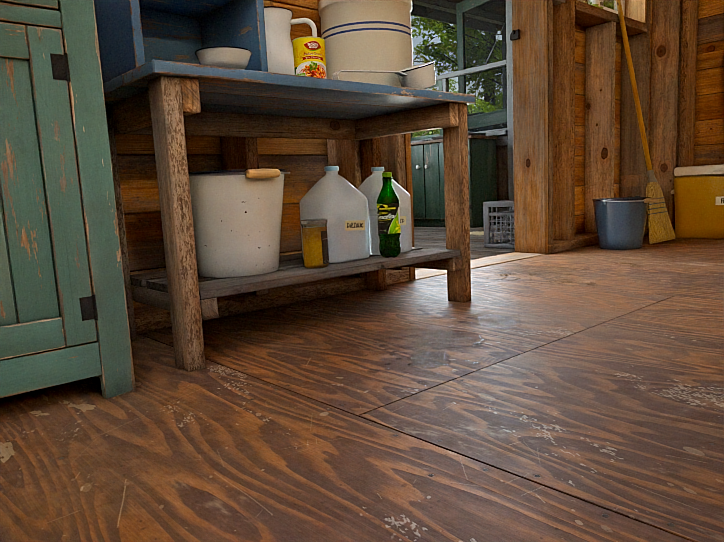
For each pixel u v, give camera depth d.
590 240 3.142
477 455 0.770
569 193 2.974
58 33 0.966
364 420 0.906
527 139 2.846
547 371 1.097
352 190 1.592
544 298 1.784
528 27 2.765
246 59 1.255
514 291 1.923
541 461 0.745
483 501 0.658
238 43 1.471
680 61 3.733
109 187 1.038
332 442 0.832
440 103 1.685
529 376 1.073
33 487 0.742
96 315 1.035
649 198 2.799
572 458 0.749
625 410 0.895
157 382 1.146
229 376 1.162
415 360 1.204
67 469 0.788
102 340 1.050
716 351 1.169
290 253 2.056
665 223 3.125
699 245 2.916
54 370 1.002
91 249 1.026
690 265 2.291
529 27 2.761
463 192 1.735
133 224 1.689
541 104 2.768
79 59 0.991
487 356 1.212
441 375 1.104
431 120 1.724
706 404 0.903
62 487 0.739
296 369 1.187
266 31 1.560
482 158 4.885
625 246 2.880
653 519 0.607
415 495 0.678
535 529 0.600
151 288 1.392
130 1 1.202
